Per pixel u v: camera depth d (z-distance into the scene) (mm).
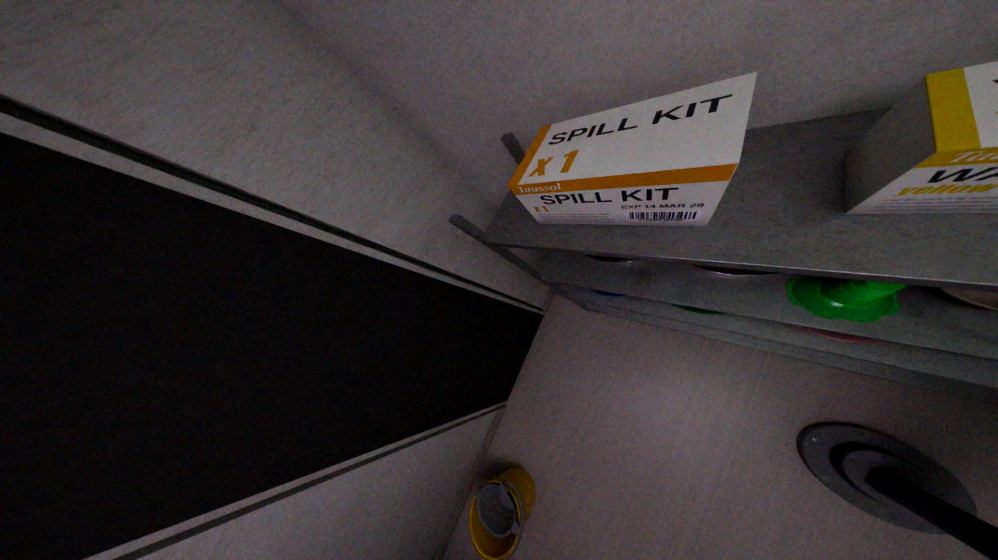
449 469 1227
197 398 459
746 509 955
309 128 501
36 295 319
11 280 305
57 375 343
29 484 344
